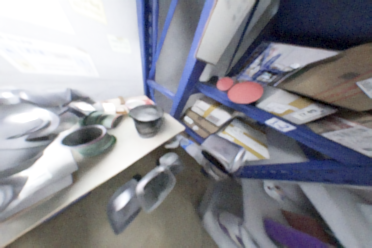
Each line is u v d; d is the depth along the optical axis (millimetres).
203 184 840
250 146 459
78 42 319
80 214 529
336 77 181
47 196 173
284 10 418
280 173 375
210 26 173
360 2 297
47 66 314
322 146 256
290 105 266
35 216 155
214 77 486
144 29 369
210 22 166
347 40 472
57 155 222
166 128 423
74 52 330
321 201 302
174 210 648
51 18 255
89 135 255
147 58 469
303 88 218
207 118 580
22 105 103
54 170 199
